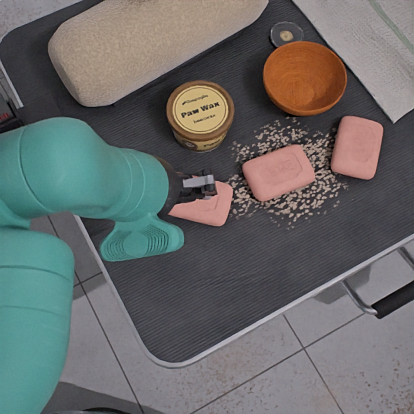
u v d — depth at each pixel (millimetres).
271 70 814
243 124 817
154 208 554
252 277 734
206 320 714
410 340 1313
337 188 781
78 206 407
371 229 759
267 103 830
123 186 479
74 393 1268
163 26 740
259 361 1295
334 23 878
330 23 877
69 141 384
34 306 339
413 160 797
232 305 721
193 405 1260
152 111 825
